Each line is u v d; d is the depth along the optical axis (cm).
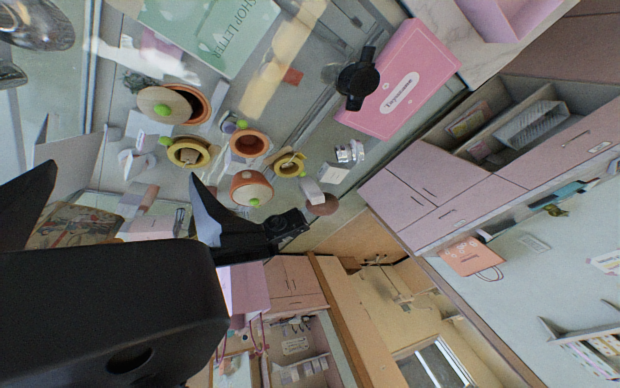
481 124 154.4
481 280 130.1
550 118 127.6
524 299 113.8
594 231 103.0
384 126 35.5
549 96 112.1
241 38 22.4
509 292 119.1
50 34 17.7
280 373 177.2
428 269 154.3
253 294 45.0
